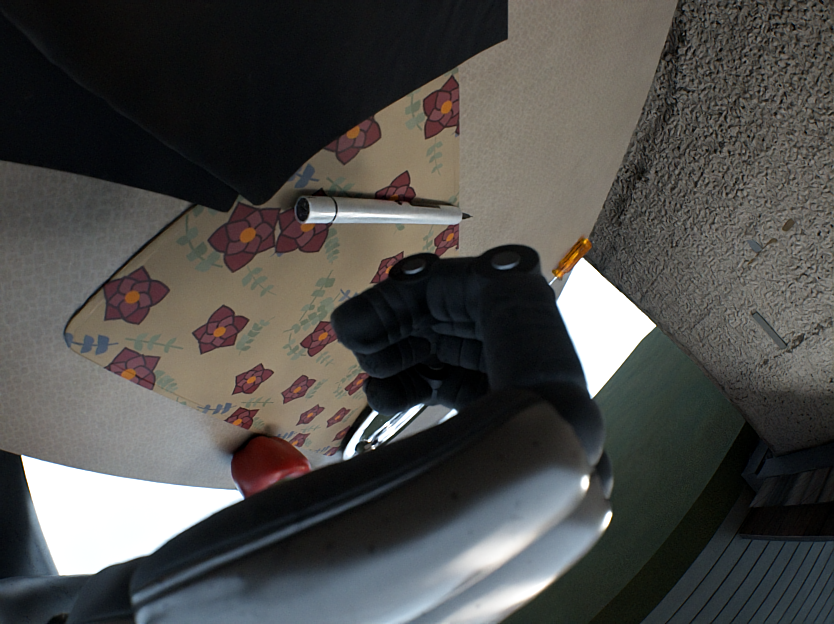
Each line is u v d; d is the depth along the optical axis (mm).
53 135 91
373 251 306
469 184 335
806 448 845
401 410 170
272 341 294
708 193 787
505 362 81
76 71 77
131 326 182
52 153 96
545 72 282
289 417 411
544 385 71
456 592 55
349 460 65
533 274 101
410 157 255
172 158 142
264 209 202
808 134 451
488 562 54
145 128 117
